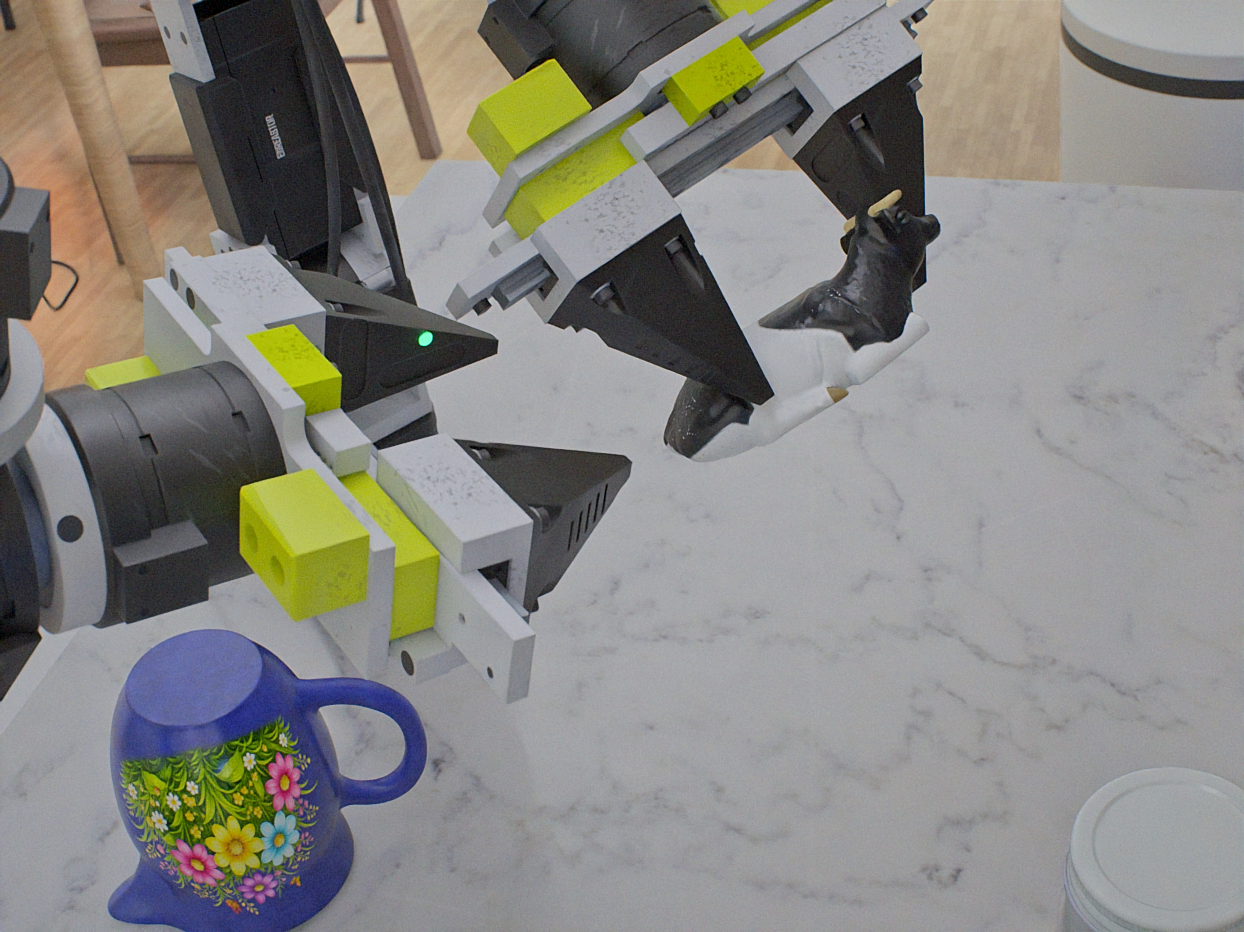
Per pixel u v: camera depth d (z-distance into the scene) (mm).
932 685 846
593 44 544
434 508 429
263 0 805
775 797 804
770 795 806
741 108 562
